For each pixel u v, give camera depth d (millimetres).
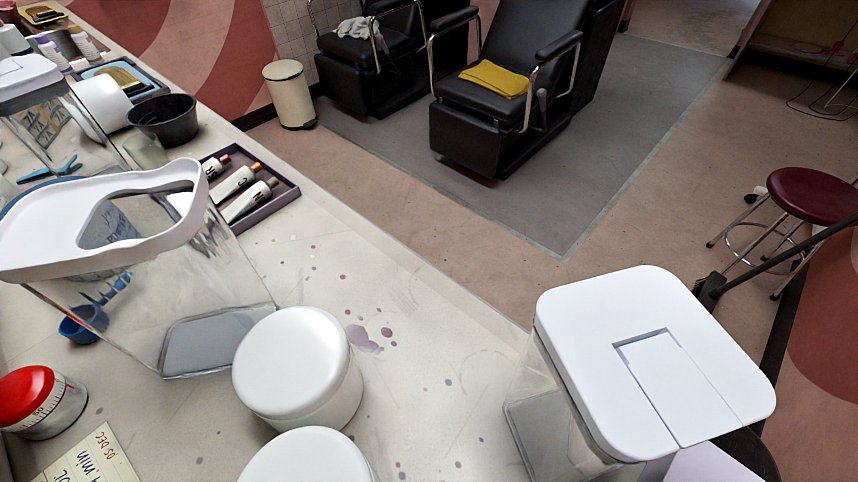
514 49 1862
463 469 352
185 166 322
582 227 1773
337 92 2356
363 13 2425
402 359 427
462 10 1796
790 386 1080
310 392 304
